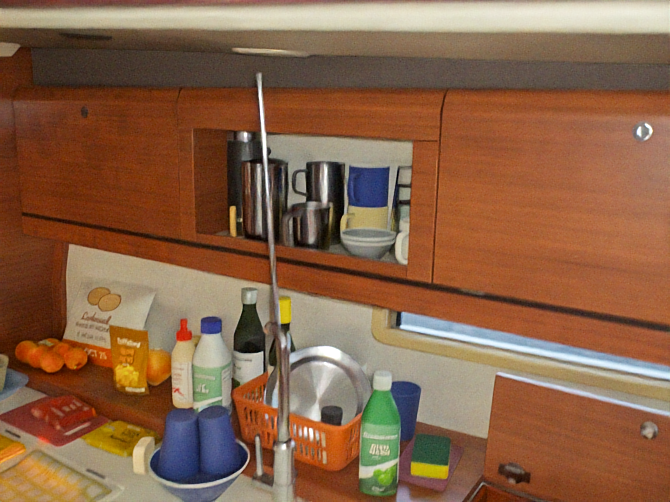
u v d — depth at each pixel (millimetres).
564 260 952
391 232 1229
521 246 983
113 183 1456
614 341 934
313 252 1193
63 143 1527
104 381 1526
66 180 1545
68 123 1504
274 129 1192
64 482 1156
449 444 1194
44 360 1543
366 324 1399
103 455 1266
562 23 481
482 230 1012
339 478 1152
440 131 1025
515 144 961
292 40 829
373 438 1078
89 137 1473
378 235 1249
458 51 858
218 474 1110
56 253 1754
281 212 1312
